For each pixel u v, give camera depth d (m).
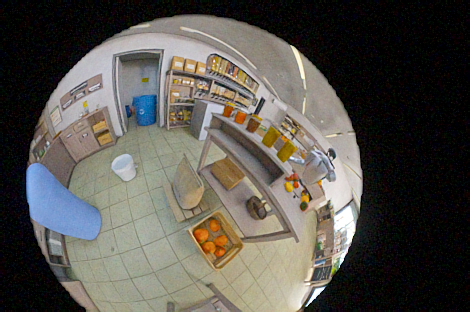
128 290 0.341
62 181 0.498
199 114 1.552
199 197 0.727
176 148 1.635
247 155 0.535
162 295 0.417
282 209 0.339
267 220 1.091
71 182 0.736
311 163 0.394
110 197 0.884
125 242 0.665
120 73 0.664
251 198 0.918
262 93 2.162
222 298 0.306
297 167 1.075
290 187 0.405
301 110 1.354
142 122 1.969
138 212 0.887
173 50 0.513
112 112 1.095
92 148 1.098
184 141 1.824
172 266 0.644
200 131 1.782
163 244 0.759
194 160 1.521
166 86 1.242
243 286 0.529
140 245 0.696
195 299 0.435
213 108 1.364
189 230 0.639
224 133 0.669
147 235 0.774
